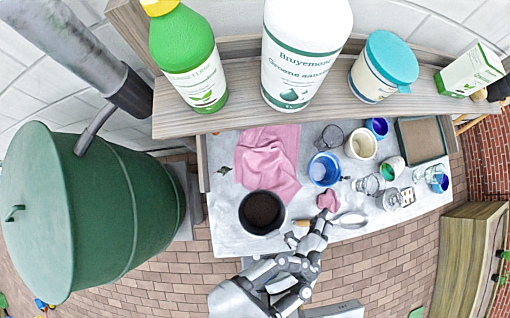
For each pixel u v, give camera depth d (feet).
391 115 1.191
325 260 4.847
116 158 1.830
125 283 4.755
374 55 0.816
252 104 1.187
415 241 4.773
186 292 4.741
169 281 4.796
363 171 2.434
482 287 2.411
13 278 4.345
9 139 1.834
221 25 1.205
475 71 0.731
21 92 1.061
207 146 2.529
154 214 2.175
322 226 1.755
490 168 3.708
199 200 4.969
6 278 4.256
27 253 0.825
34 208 0.898
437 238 4.728
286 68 0.728
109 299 4.617
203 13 1.064
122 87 1.145
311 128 2.541
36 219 0.885
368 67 0.911
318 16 0.475
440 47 1.268
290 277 1.435
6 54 0.575
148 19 0.798
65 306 4.400
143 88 1.391
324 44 0.548
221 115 1.180
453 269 3.653
